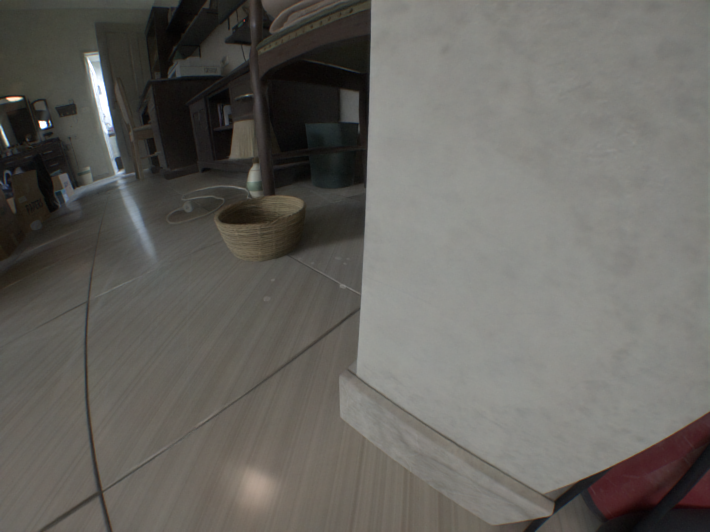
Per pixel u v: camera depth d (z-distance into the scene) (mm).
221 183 1156
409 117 69
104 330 284
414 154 75
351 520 137
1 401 146
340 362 272
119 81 1165
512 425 90
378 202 94
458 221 75
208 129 1239
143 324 304
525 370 77
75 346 248
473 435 111
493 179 61
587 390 60
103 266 449
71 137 2238
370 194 95
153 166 2106
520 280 67
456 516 133
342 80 640
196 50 1705
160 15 1488
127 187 1495
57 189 1548
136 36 1783
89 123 2367
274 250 448
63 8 1301
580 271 53
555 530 106
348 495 154
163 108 1241
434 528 128
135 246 537
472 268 78
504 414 91
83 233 665
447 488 139
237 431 195
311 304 357
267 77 461
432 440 127
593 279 50
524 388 79
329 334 308
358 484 162
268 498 148
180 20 1460
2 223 527
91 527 93
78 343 254
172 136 1381
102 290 369
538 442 82
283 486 158
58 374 204
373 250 107
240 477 160
